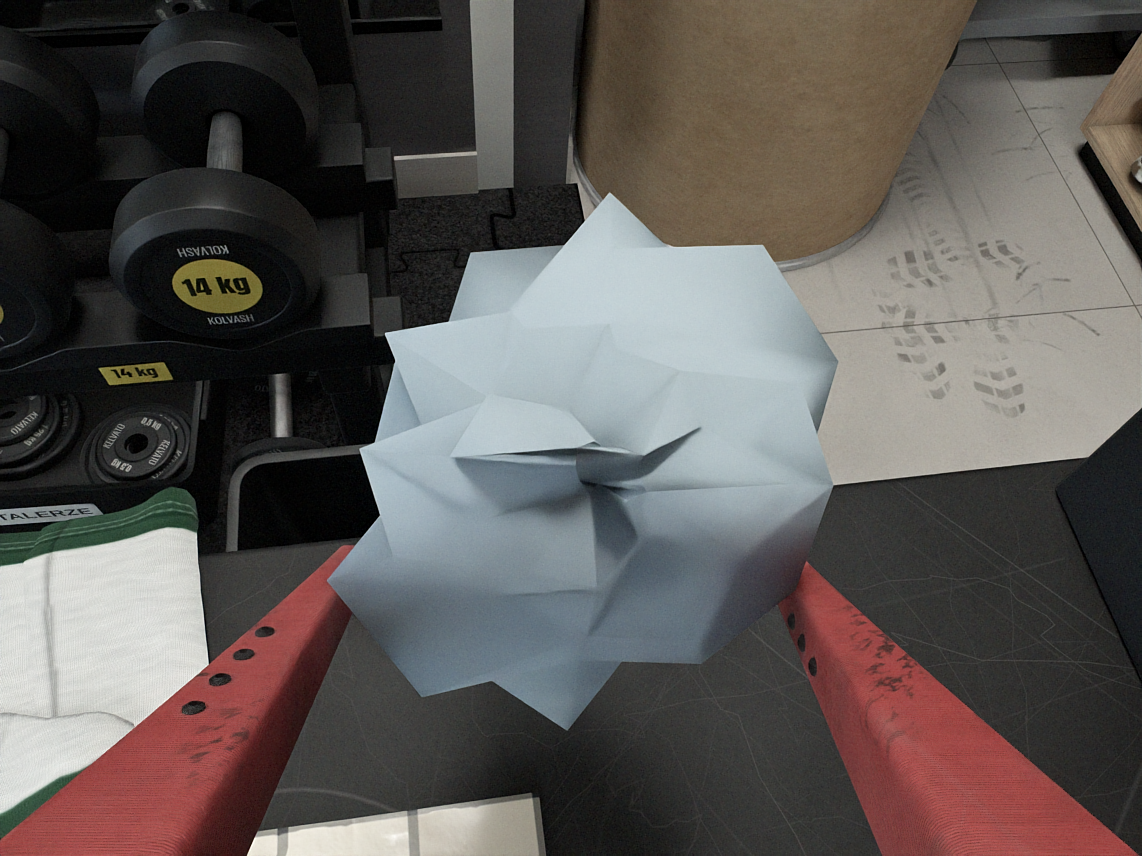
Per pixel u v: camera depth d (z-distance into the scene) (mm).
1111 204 1654
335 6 1086
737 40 1183
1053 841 85
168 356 889
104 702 239
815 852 235
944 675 260
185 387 1357
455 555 122
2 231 763
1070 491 284
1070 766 249
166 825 86
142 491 1137
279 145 955
